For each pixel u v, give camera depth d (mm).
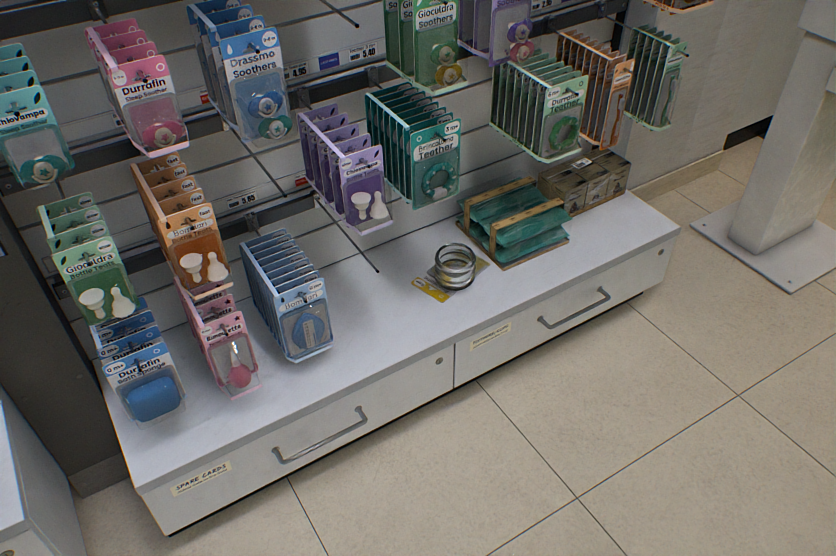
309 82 1243
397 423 1557
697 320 1775
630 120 1766
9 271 1051
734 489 1420
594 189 1643
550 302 1517
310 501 1419
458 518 1385
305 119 1144
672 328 1756
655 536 1349
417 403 1470
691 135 2081
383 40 1266
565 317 1594
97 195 1153
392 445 1514
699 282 1879
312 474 1465
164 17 1042
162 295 1347
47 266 1176
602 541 1344
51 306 1126
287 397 1279
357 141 1106
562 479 1445
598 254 1561
